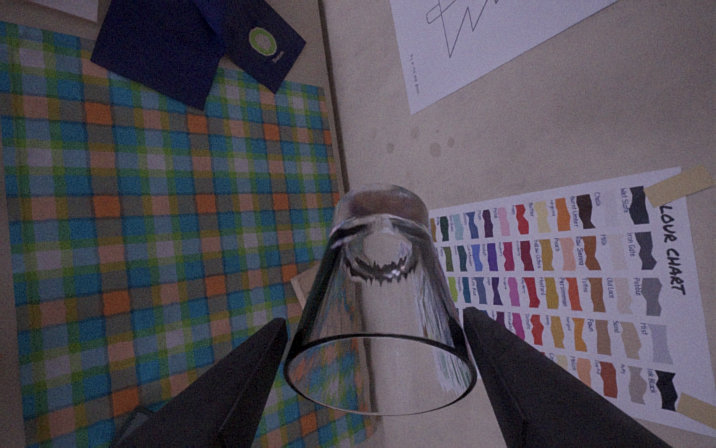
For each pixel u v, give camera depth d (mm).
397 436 580
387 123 551
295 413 509
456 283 473
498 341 137
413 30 500
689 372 301
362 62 586
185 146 468
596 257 348
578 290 362
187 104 474
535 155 386
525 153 394
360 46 587
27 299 356
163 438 101
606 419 95
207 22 504
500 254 423
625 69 321
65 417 361
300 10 614
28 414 345
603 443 88
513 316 416
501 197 418
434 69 477
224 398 117
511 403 108
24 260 359
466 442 478
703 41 282
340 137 643
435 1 469
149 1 455
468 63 439
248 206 509
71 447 361
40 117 382
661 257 310
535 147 385
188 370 434
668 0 296
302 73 598
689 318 299
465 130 449
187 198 460
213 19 493
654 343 318
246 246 499
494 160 422
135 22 449
